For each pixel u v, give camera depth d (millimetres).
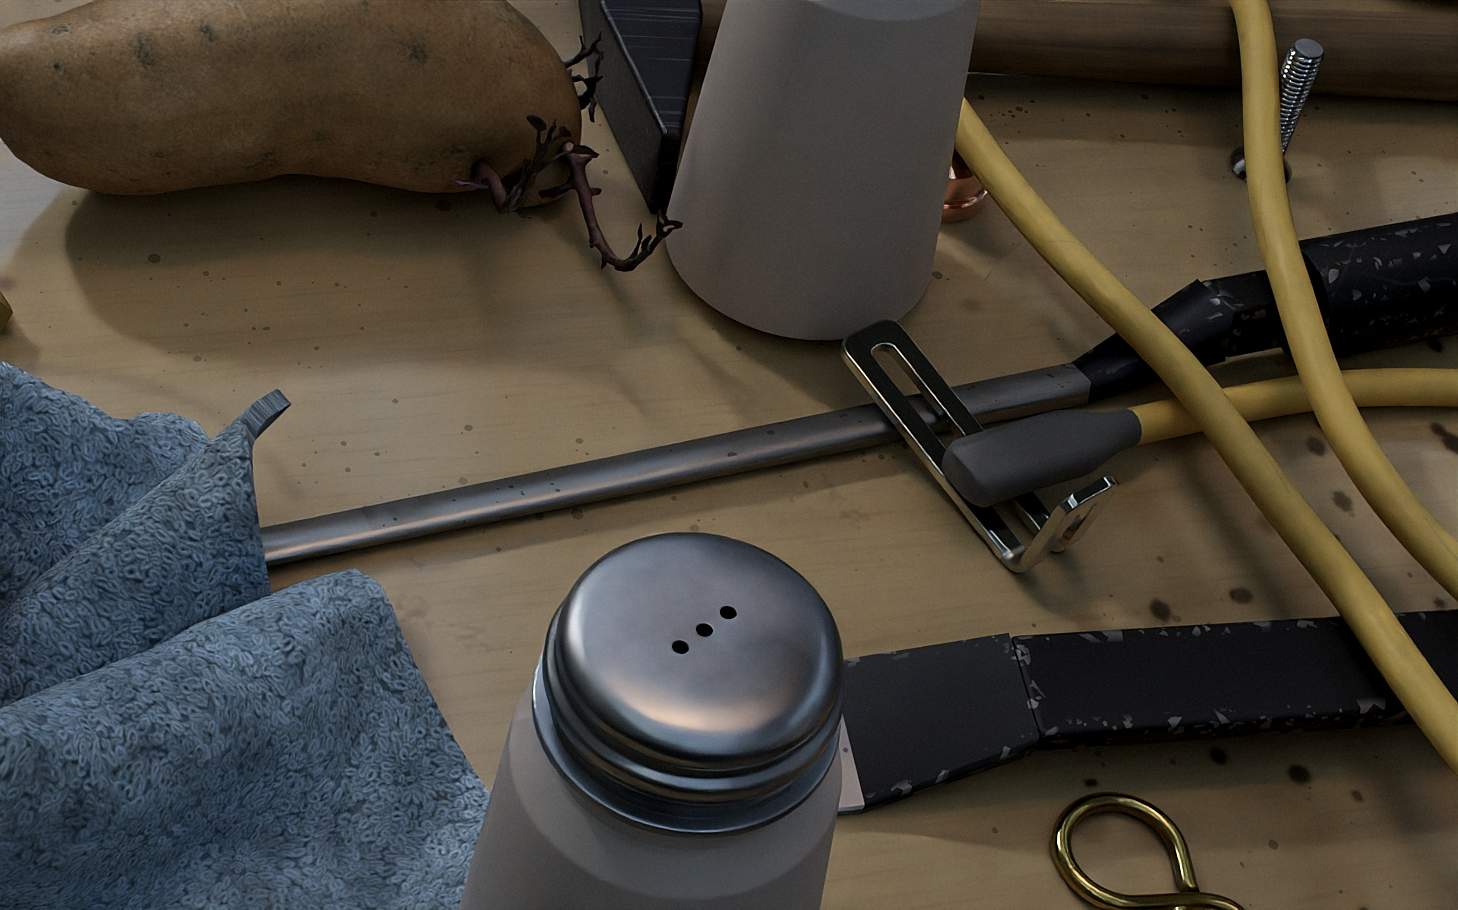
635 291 511
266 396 428
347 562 451
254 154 487
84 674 386
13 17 540
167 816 383
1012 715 432
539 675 322
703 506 473
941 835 430
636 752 303
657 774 304
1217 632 449
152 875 390
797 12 452
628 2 538
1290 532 464
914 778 429
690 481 474
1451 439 515
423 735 417
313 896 398
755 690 306
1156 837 437
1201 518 491
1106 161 562
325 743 406
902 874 423
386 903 399
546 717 318
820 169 471
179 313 487
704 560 320
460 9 491
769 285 492
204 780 387
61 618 404
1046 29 562
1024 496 481
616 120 538
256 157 488
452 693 435
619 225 523
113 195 507
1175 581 478
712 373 498
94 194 506
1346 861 439
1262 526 492
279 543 446
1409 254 516
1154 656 443
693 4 541
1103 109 575
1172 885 430
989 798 437
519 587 453
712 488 477
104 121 474
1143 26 566
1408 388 514
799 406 495
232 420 470
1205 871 433
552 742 315
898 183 477
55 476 428
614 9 535
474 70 490
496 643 444
